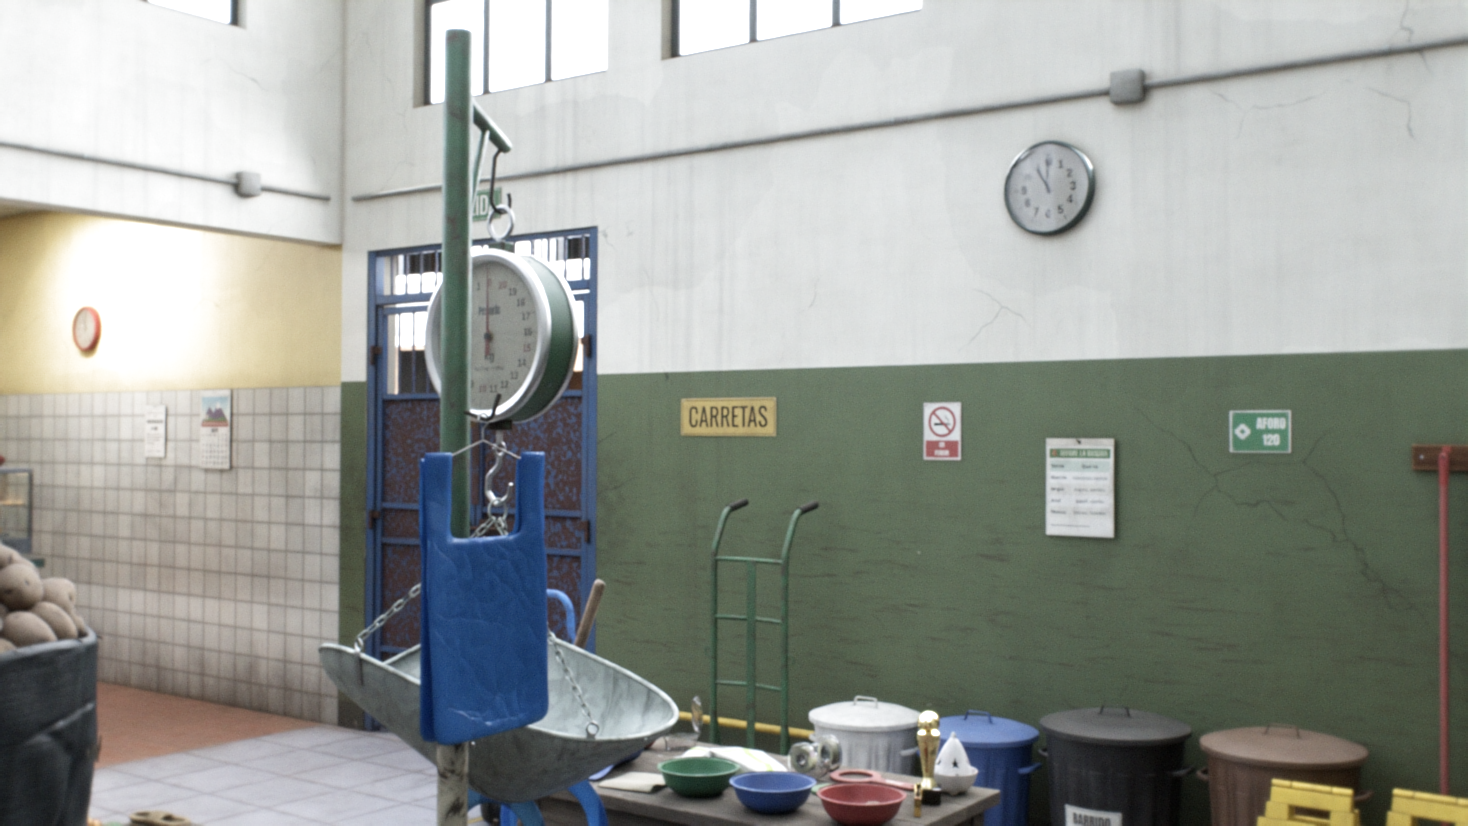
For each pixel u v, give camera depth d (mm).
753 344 6021
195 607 8310
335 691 7566
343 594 7541
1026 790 4957
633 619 6379
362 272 7496
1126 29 5094
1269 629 4770
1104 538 5110
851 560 5723
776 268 5959
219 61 6997
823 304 5821
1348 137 4651
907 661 5567
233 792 6136
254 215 7154
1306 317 4718
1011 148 5346
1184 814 4926
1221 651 4861
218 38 6994
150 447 8586
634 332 6404
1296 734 4474
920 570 5540
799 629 5862
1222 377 4875
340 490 7570
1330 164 4682
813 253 5853
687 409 6215
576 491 6635
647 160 6377
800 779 2863
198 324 8340
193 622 8319
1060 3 5242
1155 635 4995
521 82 6977
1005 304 5350
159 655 8514
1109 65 5129
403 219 7316
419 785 6276
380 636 7395
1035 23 5298
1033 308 5284
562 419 6694
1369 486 4595
